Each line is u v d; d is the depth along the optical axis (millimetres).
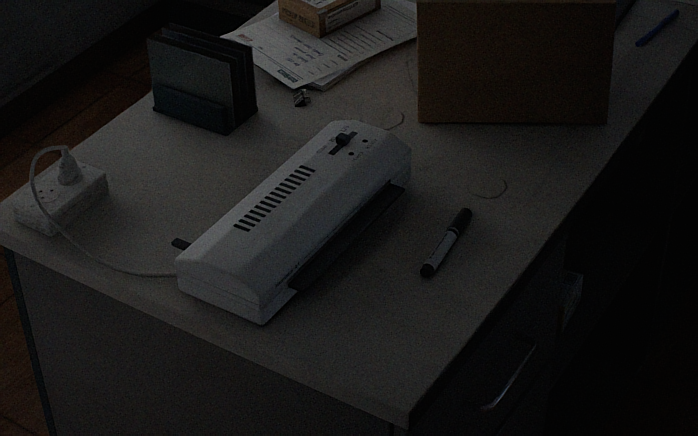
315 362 1454
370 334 1485
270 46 2040
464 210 1637
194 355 1593
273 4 2178
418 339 1470
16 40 3505
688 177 2466
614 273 2221
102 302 1662
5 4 3428
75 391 1835
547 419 2391
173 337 1601
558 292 1738
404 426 1391
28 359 2804
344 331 1493
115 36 3841
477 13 1725
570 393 2441
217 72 1815
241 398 1578
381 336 1481
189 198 1737
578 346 2084
